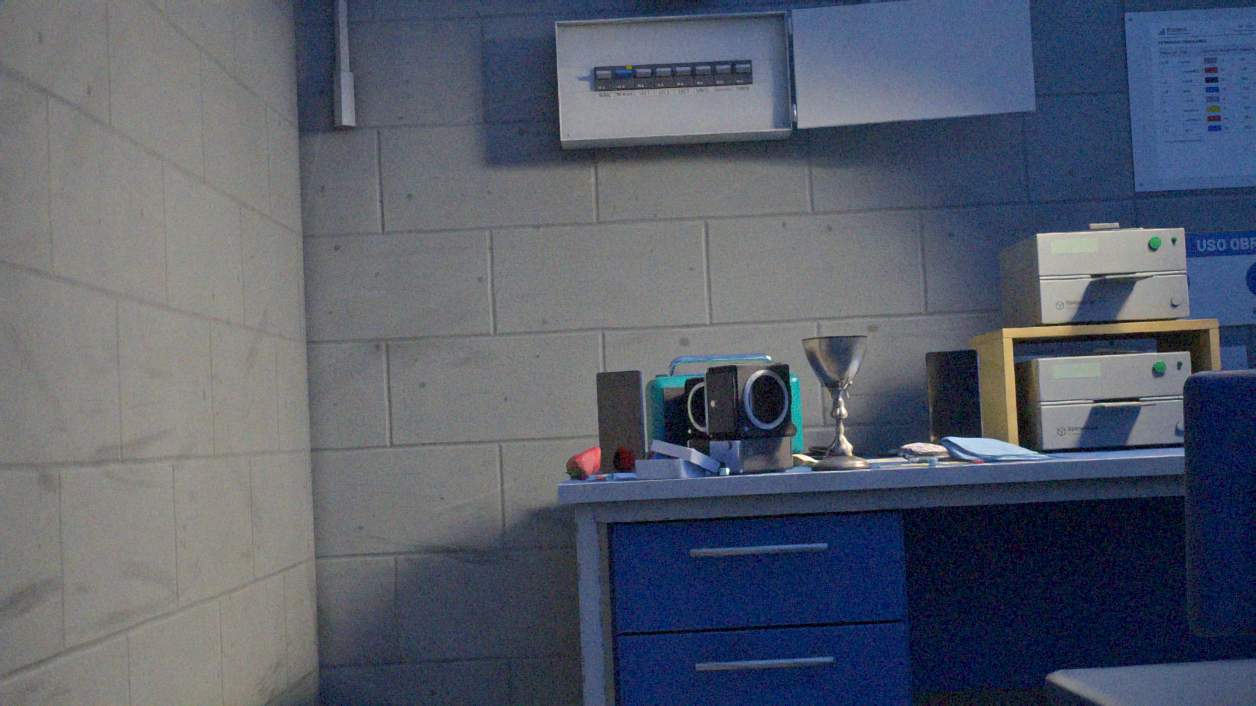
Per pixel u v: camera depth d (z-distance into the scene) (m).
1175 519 2.790
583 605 2.087
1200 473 1.620
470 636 2.899
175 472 2.072
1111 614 2.782
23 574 1.555
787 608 2.110
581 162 2.939
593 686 2.083
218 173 2.358
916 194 2.939
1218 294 2.930
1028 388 2.531
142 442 1.942
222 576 2.275
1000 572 2.784
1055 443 2.460
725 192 2.938
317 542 2.905
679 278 2.930
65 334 1.700
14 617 1.529
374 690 2.894
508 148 2.939
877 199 2.938
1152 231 2.509
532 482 2.912
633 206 2.936
